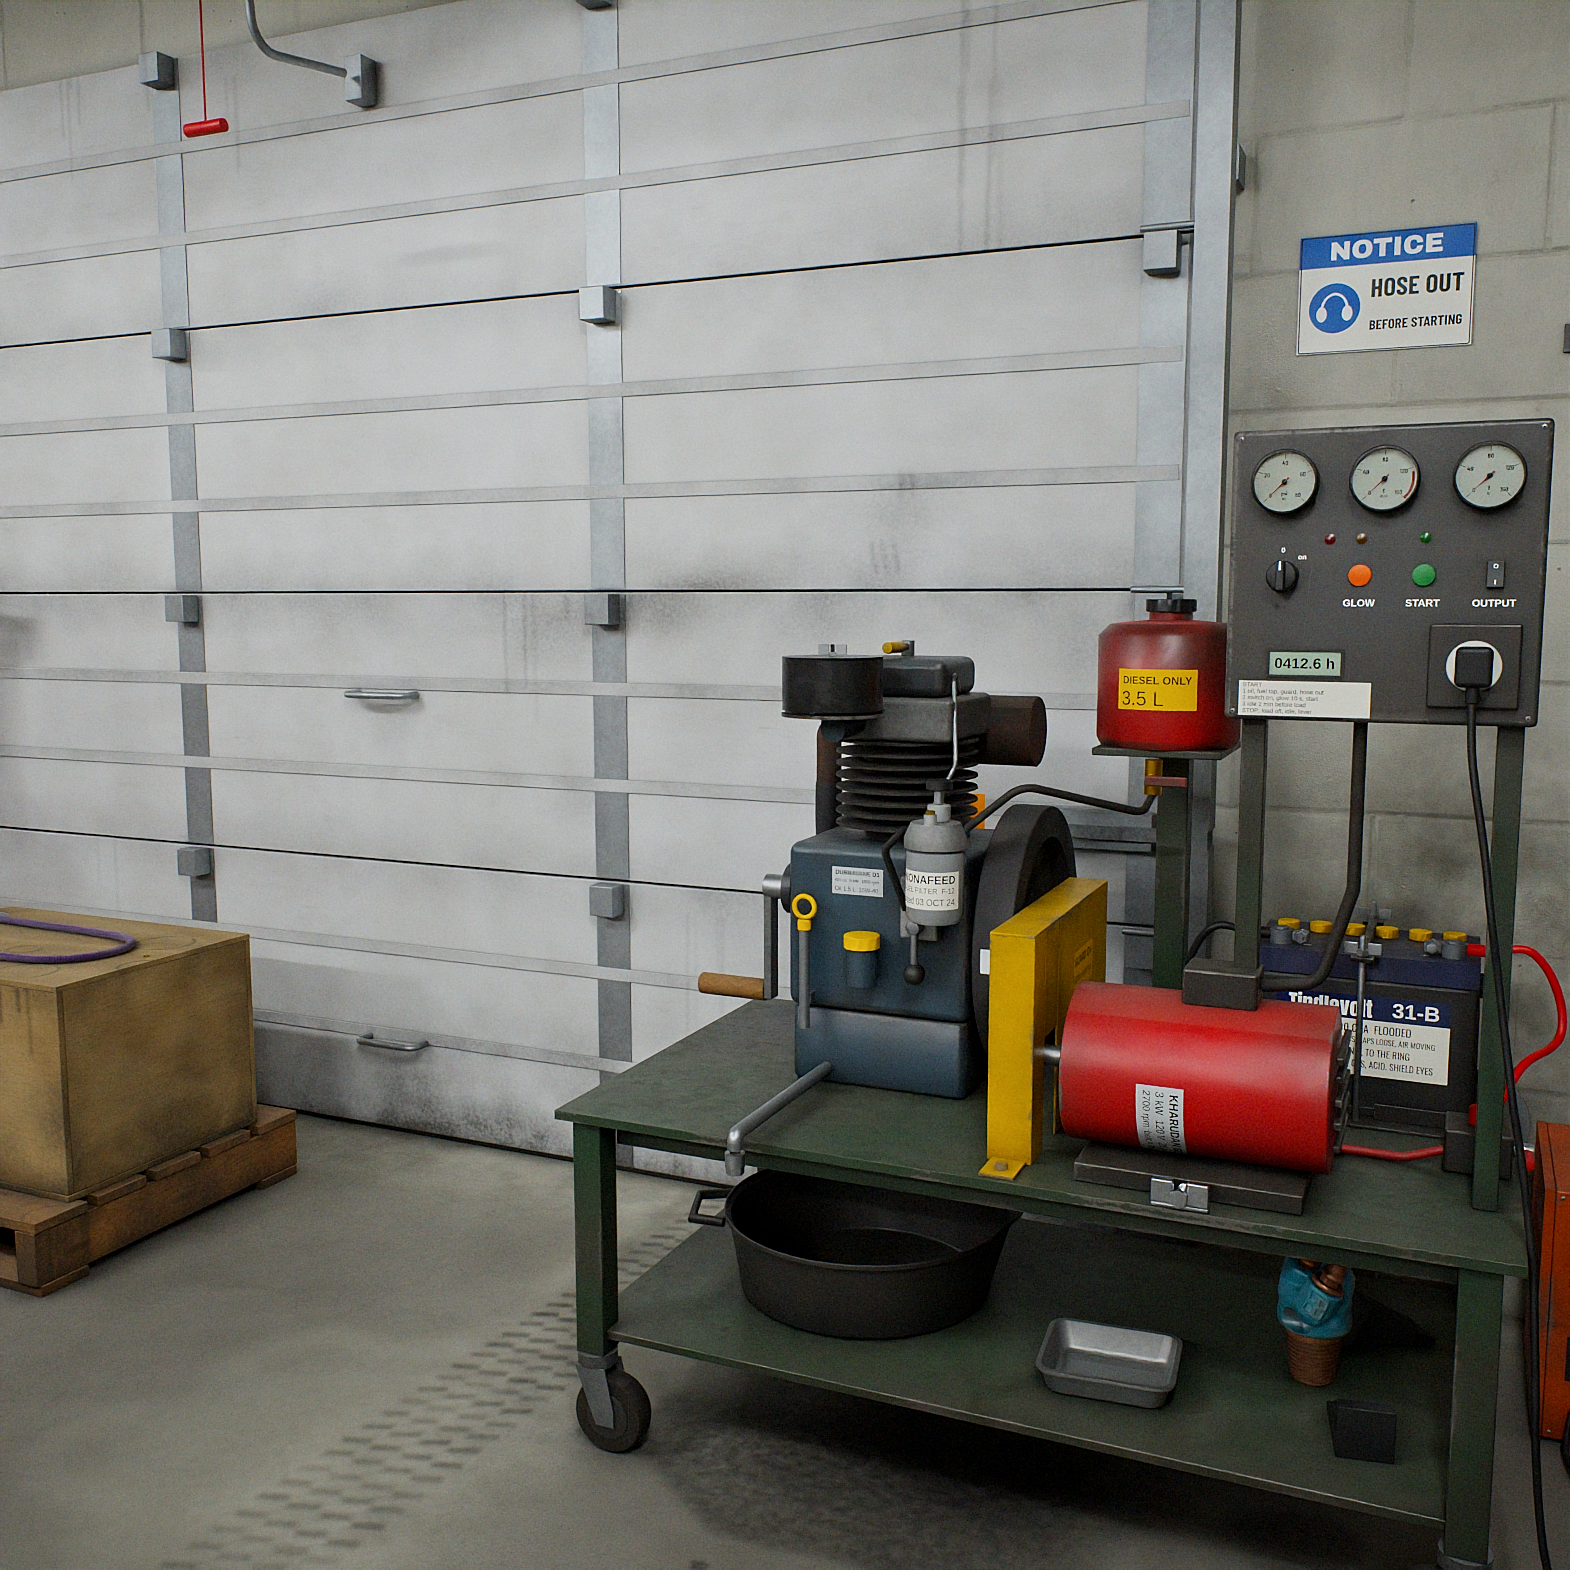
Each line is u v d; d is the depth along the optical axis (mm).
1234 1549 1749
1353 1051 1871
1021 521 2441
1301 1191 1586
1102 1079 1653
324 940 3133
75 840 3404
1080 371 2377
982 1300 1994
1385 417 2251
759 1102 1935
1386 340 2237
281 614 3089
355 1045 3133
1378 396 2253
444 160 2814
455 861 2977
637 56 2631
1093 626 2412
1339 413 2277
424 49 2807
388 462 2939
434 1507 1831
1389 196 2217
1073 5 2320
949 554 2497
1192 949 1974
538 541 2819
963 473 2469
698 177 2605
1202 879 2314
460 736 2940
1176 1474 1898
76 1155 2451
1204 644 1857
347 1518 1809
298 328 2993
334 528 3010
